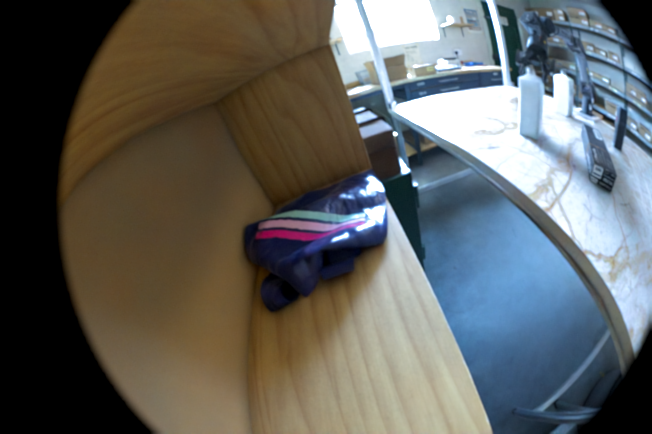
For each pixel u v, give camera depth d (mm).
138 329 58
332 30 1556
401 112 870
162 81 73
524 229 1031
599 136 239
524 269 845
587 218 183
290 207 446
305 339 211
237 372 158
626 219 113
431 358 158
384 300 231
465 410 97
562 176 273
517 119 526
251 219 377
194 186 226
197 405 64
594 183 214
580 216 194
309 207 339
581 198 214
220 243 256
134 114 68
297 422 117
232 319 211
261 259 268
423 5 1526
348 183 444
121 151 82
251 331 231
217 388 110
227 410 95
